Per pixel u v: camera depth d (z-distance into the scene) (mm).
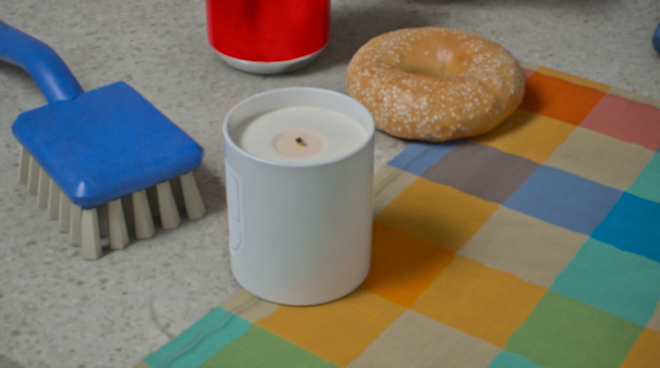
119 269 434
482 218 462
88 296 420
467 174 490
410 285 425
